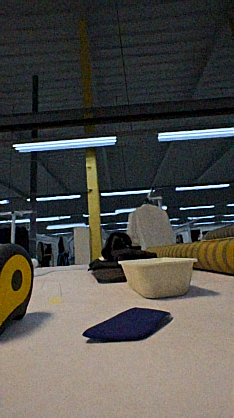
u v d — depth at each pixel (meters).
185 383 0.121
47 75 6.174
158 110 3.898
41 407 0.111
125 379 0.128
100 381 0.128
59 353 0.168
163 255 0.957
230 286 0.384
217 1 4.670
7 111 7.614
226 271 0.521
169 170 14.476
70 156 11.384
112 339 0.181
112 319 0.227
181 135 3.233
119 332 0.192
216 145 11.243
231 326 0.198
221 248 0.517
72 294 0.416
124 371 0.136
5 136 9.093
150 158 12.458
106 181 15.779
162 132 3.097
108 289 0.445
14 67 5.855
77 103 7.499
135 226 3.011
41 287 0.541
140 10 4.701
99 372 0.137
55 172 13.446
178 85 6.926
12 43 5.257
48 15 4.682
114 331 0.194
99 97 7.260
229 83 6.963
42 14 4.664
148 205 3.060
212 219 17.540
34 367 0.150
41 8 4.610
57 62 5.824
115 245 0.706
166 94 7.258
